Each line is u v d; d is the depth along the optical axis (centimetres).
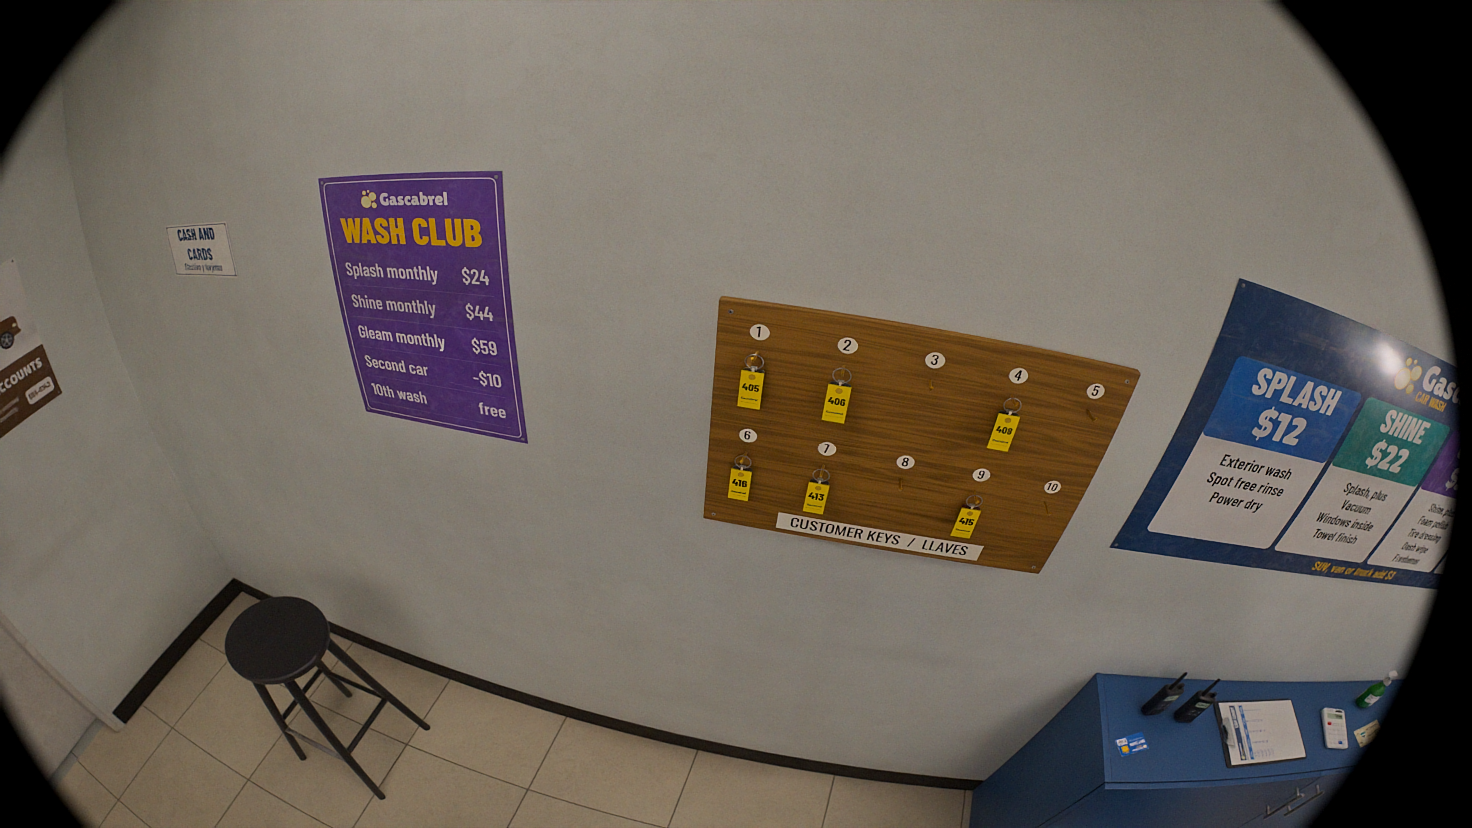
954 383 96.4
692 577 142.1
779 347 100.9
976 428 99.9
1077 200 75.8
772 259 94.5
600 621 162.6
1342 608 98.6
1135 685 125.3
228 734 175.8
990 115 72.6
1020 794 142.4
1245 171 63.2
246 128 100.0
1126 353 86.5
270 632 144.4
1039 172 75.2
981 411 97.9
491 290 110.1
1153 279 78.4
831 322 96.1
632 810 176.2
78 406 147.8
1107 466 98.9
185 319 139.9
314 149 100.2
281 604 153.3
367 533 170.1
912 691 149.9
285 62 89.3
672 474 125.1
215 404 157.7
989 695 144.4
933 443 103.8
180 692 185.8
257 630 144.1
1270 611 105.7
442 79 87.4
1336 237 61.7
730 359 104.5
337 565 188.7
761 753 189.1
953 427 101.0
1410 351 64.1
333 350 130.0
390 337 122.9
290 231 113.3
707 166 88.0
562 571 153.4
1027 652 131.4
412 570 174.6
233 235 117.9
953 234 84.6
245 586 232.7
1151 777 101.7
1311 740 97.6
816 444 110.0
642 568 144.6
